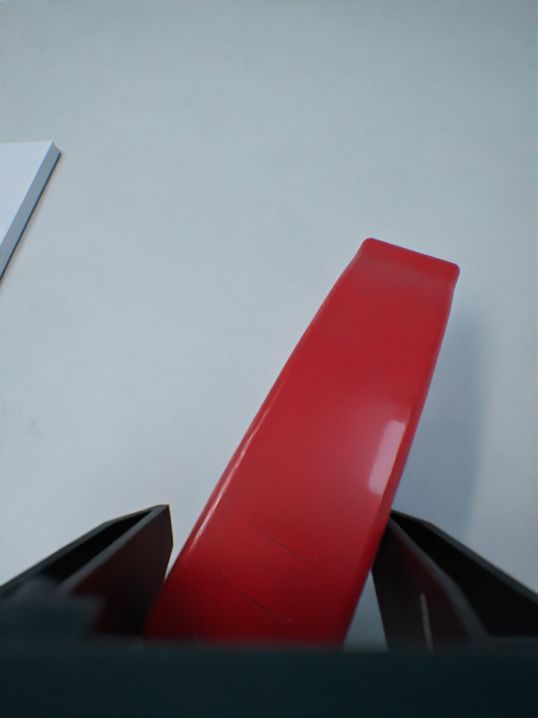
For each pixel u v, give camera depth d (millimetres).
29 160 214
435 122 201
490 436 130
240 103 228
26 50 288
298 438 77
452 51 226
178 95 239
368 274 109
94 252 189
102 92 251
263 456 75
